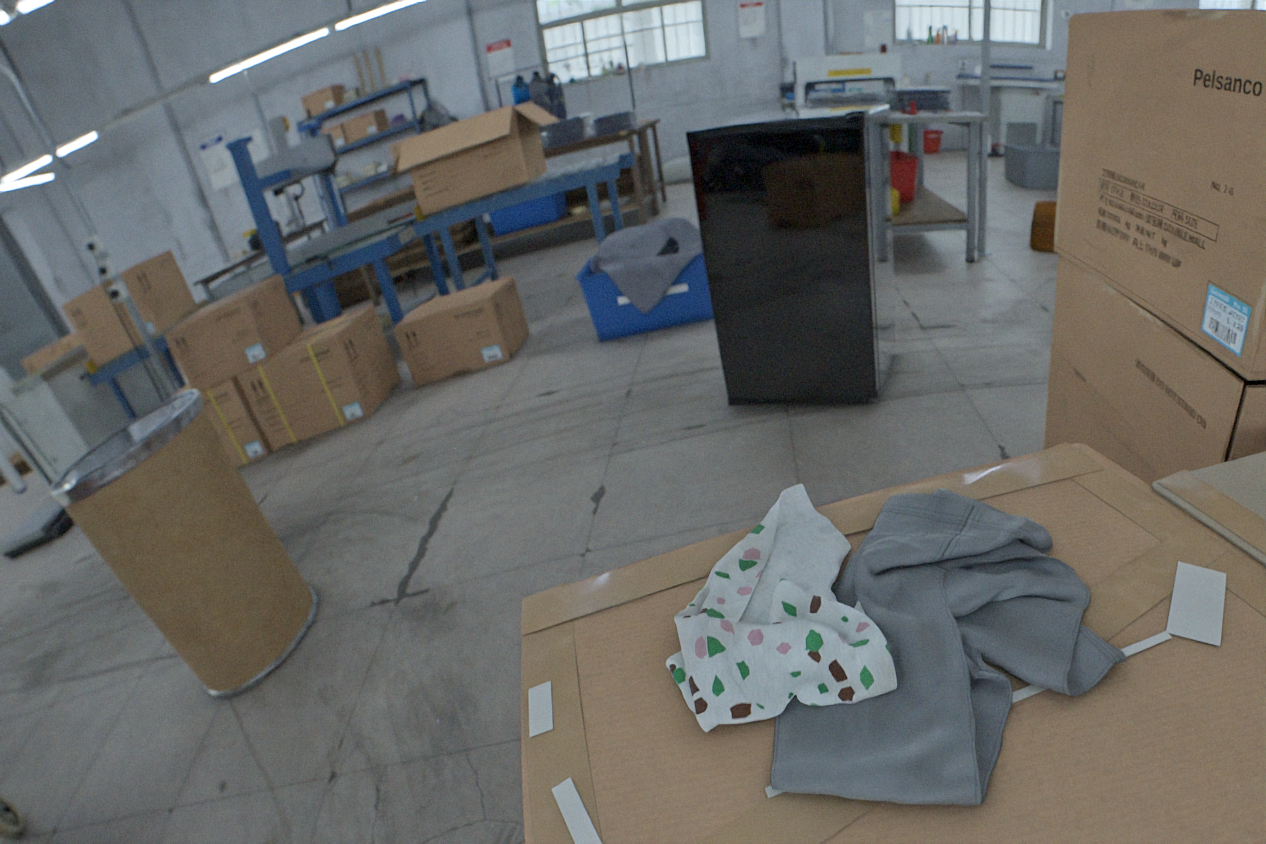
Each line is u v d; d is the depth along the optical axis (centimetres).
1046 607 52.9
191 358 166.1
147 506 82.7
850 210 155.8
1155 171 81.2
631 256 234.2
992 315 260.3
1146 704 48.4
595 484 172.8
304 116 405.8
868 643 48.6
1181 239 81.1
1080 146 96.8
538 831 39.5
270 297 182.6
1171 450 96.4
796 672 48.6
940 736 44.6
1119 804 42.7
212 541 99.6
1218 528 62.8
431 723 114.3
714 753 44.7
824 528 61.5
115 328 182.9
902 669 49.3
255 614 114.3
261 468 199.9
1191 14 62.2
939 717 45.9
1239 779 43.9
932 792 41.5
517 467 181.7
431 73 436.8
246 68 342.1
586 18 479.0
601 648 51.2
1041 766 44.7
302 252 215.6
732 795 42.5
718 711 45.2
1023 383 214.1
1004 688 48.3
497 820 101.0
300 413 205.4
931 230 301.5
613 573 57.5
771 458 179.8
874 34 574.0
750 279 168.6
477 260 424.5
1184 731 46.8
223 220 425.9
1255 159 63.3
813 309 175.5
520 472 179.5
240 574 108.6
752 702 46.4
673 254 241.7
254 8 309.5
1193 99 68.7
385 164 484.1
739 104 590.8
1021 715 47.6
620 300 242.1
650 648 51.3
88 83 261.7
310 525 165.9
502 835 99.1
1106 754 45.4
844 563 58.7
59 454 185.9
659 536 155.6
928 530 59.1
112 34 246.1
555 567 147.8
